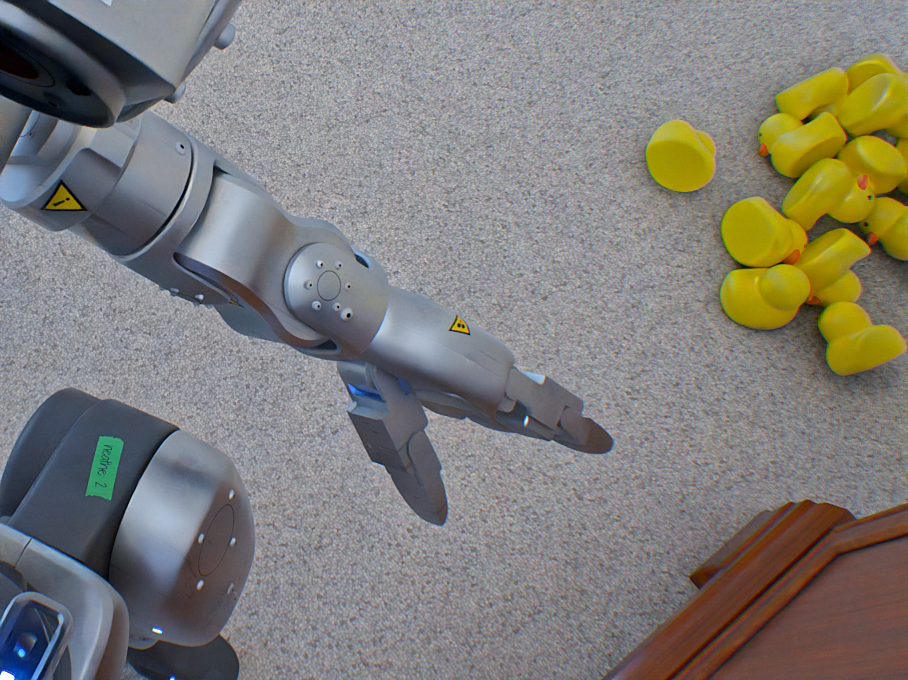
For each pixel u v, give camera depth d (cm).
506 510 127.1
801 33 156.5
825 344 137.3
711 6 157.8
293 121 147.0
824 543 110.5
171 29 18.8
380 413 53.5
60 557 48.6
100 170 41.5
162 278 46.1
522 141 147.3
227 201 45.7
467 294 137.9
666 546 126.3
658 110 150.2
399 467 54.3
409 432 53.9
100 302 135.4
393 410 53.2
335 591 122.7
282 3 154.7
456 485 128.1
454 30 154.1
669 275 140.2
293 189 142.9
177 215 43.9
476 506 127.2
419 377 51.8
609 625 122.4
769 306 134.5
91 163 41.3
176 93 23.0
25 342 132.9
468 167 145.3
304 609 121.7
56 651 41.0
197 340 133.9
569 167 146.0
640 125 149.1
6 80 23.1
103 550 54.4
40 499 54.1
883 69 145.1
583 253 140.9
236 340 134.1
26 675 42.4
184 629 61.1
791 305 132.7
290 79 149.7
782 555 113.2
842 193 135.4
